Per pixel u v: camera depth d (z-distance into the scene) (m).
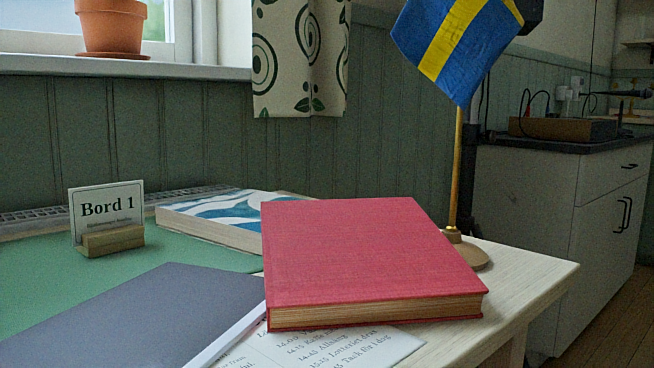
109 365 0.298
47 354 0.308
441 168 1.596
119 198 0.549
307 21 0.904
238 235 0.552
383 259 0.428
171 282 0.439
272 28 0.875
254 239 0.536
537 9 1.018
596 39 2.638
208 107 0.925
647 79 2.801
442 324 0.385
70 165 0.757
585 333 1.810
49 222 0.661
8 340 0.325
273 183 1.075
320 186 1.187
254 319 0.373
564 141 1.441
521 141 1.473
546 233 1.462
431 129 1.514
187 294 0.412
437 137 1.548
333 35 0.975
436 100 1.511
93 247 0.517
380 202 0.553
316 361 0.326
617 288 2.013
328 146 1.185
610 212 1.679
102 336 0.334
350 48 1.187
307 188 1.155
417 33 0.459
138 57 0.792
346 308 0.370
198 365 0.306
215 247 0.568
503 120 1.890
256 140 1.022
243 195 0.738
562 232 1.424
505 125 1.911
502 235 1.573
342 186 1.247
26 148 0.706
